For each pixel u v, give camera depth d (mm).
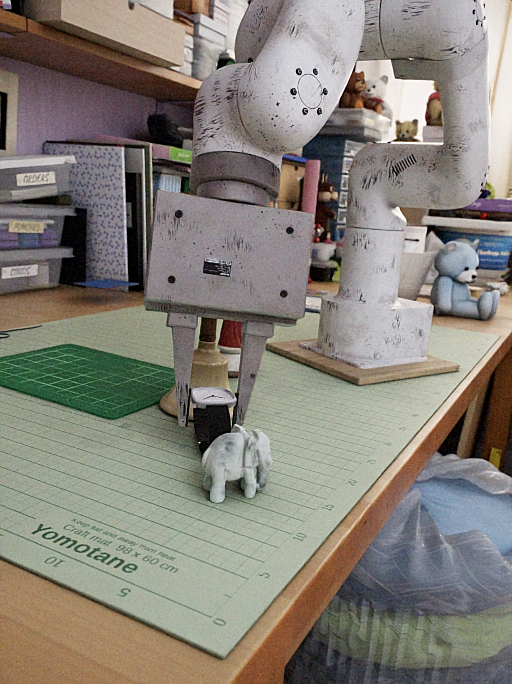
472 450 1986
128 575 359
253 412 643
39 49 1129
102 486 461
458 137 698
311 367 833
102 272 1348
